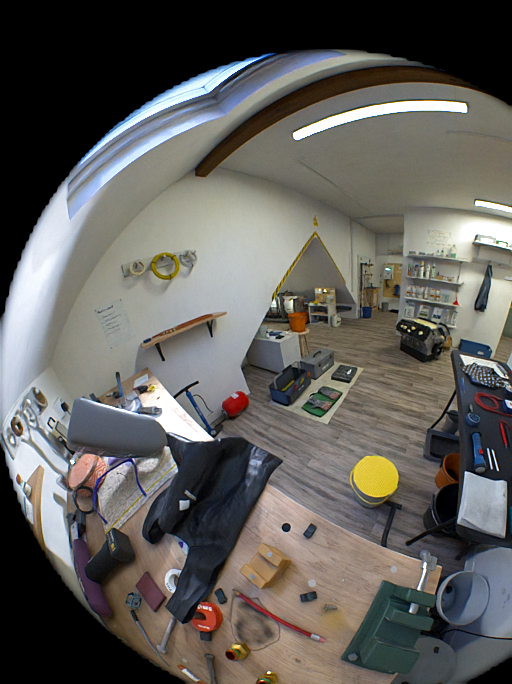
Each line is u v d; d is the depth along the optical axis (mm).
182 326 1061
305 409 1729
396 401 1792
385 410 1695
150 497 287
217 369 1591
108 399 642
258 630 119
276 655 85
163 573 159
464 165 706
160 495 279
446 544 694
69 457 290
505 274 1813
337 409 1750
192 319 1210
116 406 529
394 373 2238
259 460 400
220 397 1692
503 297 2006
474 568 485
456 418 1377
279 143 697
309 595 173
